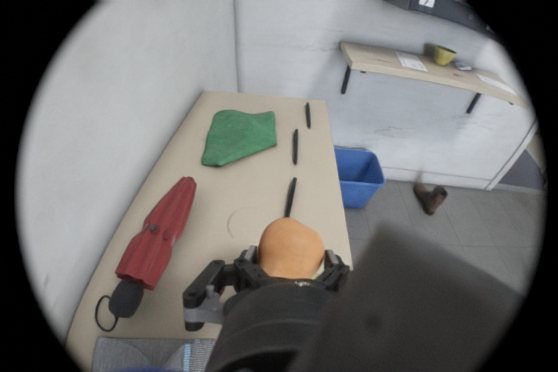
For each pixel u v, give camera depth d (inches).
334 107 51.89
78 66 10.00
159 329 10.90
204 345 10.49
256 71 46.91
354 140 58.09
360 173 62.21
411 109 50.70
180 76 22.07
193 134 22.03
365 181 60.48
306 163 20.24
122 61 13.42
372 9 37.05
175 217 13.64
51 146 9.24
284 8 38.09
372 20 38.40
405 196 62.51
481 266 48.90
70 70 9.53
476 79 35.81
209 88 31.21
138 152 16.70
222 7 31.68
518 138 52.60
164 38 17.94
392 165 63.28
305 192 17.90
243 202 16.82
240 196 17.18
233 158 19.27
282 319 3.27
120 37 12.72
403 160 61.72
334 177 19.27
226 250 14.18
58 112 9.35
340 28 39.95
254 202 16.88
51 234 9.59
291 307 3.55
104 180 13.32
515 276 47.02
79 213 11.46
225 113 24.13
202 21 25.32
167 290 12.27
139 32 14.51
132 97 15.12
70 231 10.86
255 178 18.56
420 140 56.60
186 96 24.13
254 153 20.69
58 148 9.69
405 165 62.95
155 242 11.91
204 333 11.01
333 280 6.10
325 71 46.12
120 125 14.27
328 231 15.62
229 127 22.51
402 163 62.51
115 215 14.63
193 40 23.77
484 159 59.04
